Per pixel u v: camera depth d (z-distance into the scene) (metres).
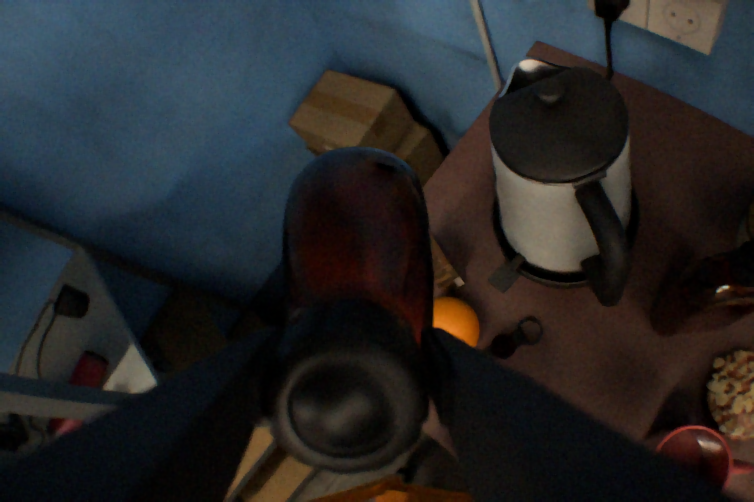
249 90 1.172
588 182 0.325
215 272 1.440
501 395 0.062
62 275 1.004
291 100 1.295
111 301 0.889
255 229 1.473
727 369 0.397
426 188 0.629
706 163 0.486
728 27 0.374
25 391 0.476
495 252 0.560
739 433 0.370
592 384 0.464
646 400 0.434
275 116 1.286
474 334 0.487
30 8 0.672
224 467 0.060
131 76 0.914
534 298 0.522
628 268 0.326
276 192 1.455
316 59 1.275
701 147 0.494
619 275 0.329
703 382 0.414
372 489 1.080
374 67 1.216
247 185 1.350
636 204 0.487
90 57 0.821
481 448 0.059
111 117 0.930
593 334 0.481
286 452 1.396
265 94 1.218
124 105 0.939
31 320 1.009
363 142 1.114
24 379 0.492
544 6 0.565
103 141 0.945
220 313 1.557
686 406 0.414
